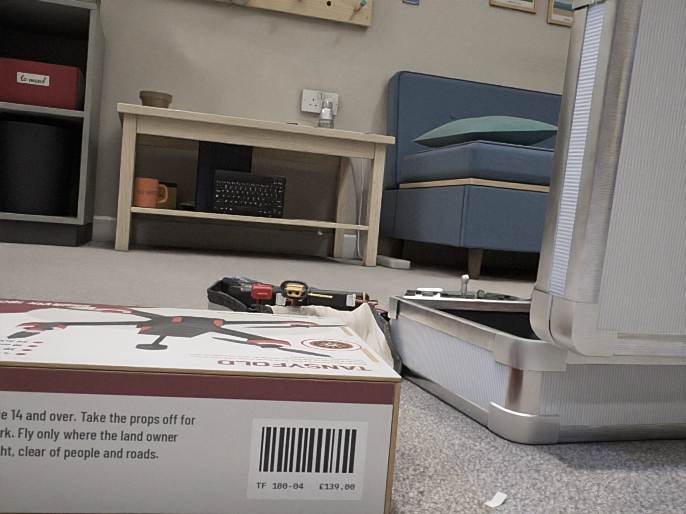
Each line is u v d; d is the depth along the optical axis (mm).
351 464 329
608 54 404
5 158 2075
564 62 3046
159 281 1328
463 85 2774
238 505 321
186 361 326
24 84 2062
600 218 414
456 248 2955
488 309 737
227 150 2331
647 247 429
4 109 2033
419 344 625
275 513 324
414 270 2323
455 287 1759
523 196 2084
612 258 422
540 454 457
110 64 2501
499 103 2817
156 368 311
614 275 424
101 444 309
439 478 398
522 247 2095
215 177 2267
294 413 323
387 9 2792
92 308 464
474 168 2030
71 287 1128
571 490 396
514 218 2080
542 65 3015
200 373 315
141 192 2185
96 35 2107
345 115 2771
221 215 2170
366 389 328
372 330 740
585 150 417
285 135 2218
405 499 363
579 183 421
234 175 2287
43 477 305
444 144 2345
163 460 314
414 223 2416
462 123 2282
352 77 2769
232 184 2288
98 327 396
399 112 2683
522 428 474
